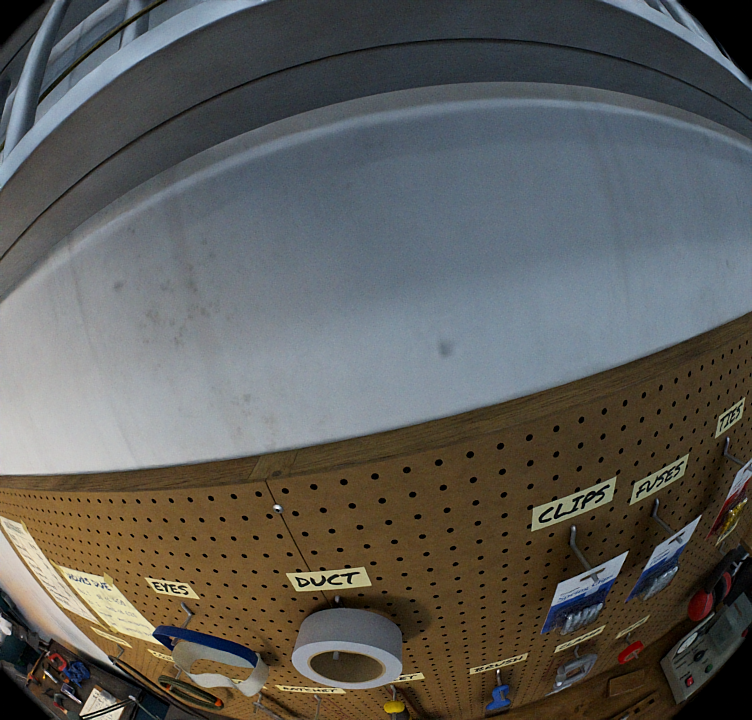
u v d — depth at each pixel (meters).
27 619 0.875
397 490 0.271
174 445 0.333
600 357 0.290
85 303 0.297
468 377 0.300
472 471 0.264
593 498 0.270
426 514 0.276
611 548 0.291
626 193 0.246
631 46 0.100
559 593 0.233
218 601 0.331
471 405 0.307
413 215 0.268
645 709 0.228
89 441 0.343
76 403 0.330
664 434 0.251
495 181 0.256
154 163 0.203
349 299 0.288
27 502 0.331
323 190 0.265
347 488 0.272
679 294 0.266
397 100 0.241
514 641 0.342
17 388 0.335
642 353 0.286
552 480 0.265
